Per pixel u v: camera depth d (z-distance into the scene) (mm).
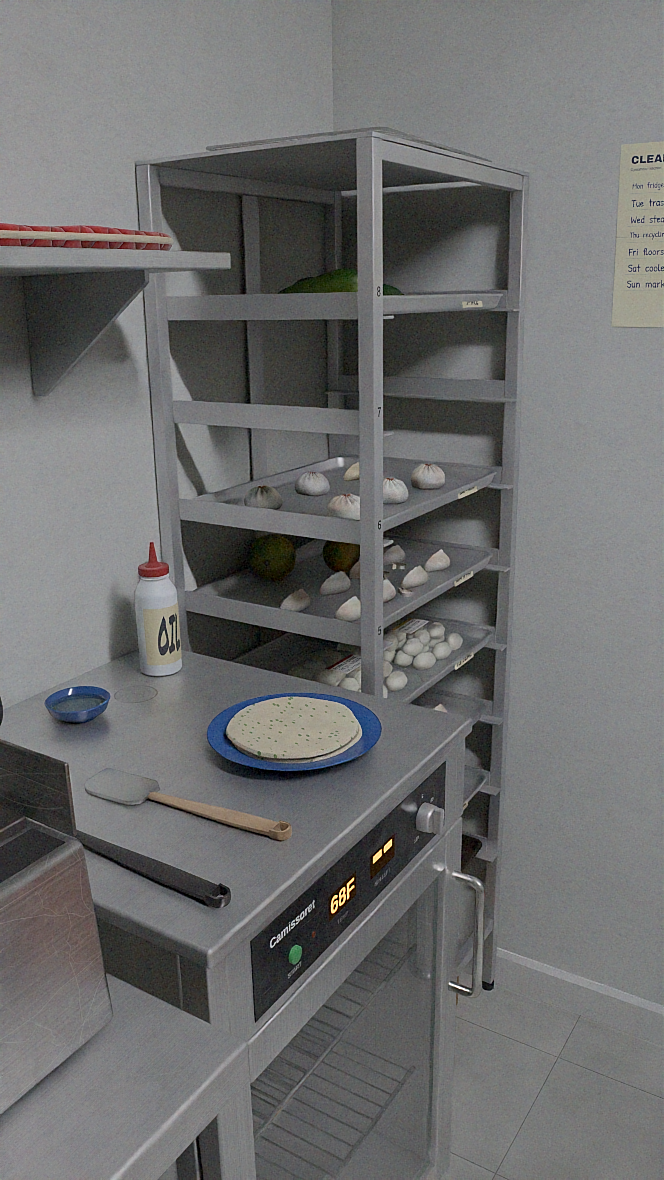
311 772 1069
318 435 1815
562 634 1725
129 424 1384
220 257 1132
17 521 1236
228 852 918
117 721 1207
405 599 1522
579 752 1769
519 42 1490
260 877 877
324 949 963
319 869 914
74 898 685
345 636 1354
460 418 1723
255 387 1608
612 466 1594
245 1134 885
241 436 1613
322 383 1800
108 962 867
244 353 1586
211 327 1505
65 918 679
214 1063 699
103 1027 736
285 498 1565
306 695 1229
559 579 1700
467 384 1653
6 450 1204
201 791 1033
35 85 1153
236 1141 873
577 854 1828
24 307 1194
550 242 1551
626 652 1667
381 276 1175
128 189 1311
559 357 1594
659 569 1597
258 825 947
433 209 1644
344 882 977
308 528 1340
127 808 1000
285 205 1620
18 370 1201
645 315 1499
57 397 1262
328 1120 1491
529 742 1822
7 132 1130
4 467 1206
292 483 1683
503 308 1581
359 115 1671
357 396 1827
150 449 1429
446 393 1679
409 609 1452
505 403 1625
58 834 696
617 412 1566
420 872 1148
